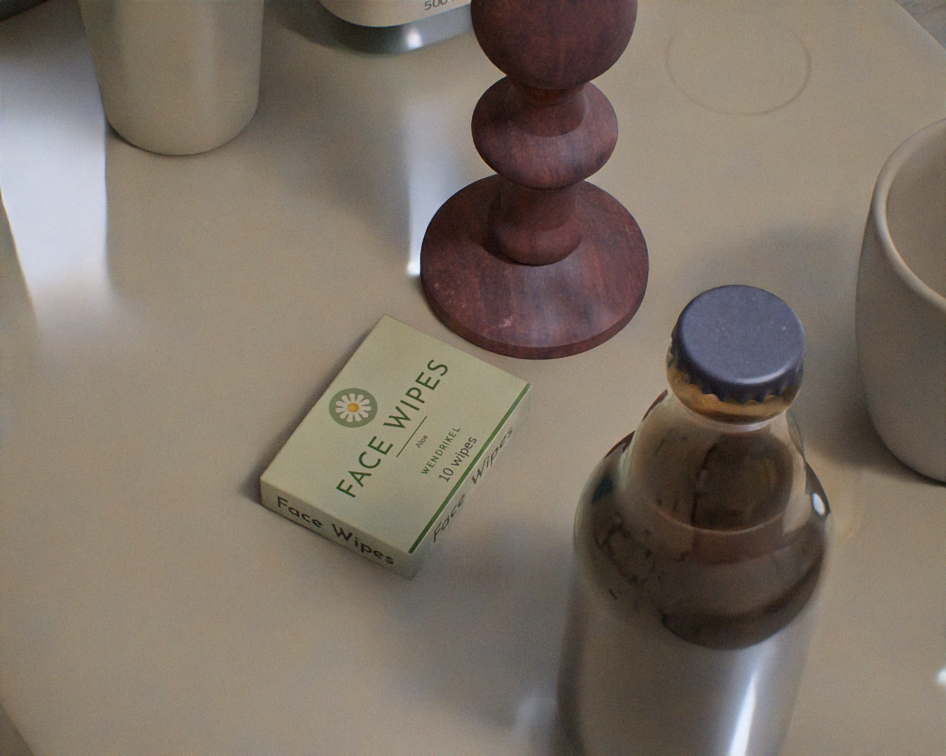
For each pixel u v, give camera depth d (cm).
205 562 83.9
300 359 88.5
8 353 88.4
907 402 82.0
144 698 81.0
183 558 84.0
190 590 83.3
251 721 80.7
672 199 92.9
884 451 86.9
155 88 90.2
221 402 87.4
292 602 83.1
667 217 92.4
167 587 83.3
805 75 96.4
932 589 83.9
